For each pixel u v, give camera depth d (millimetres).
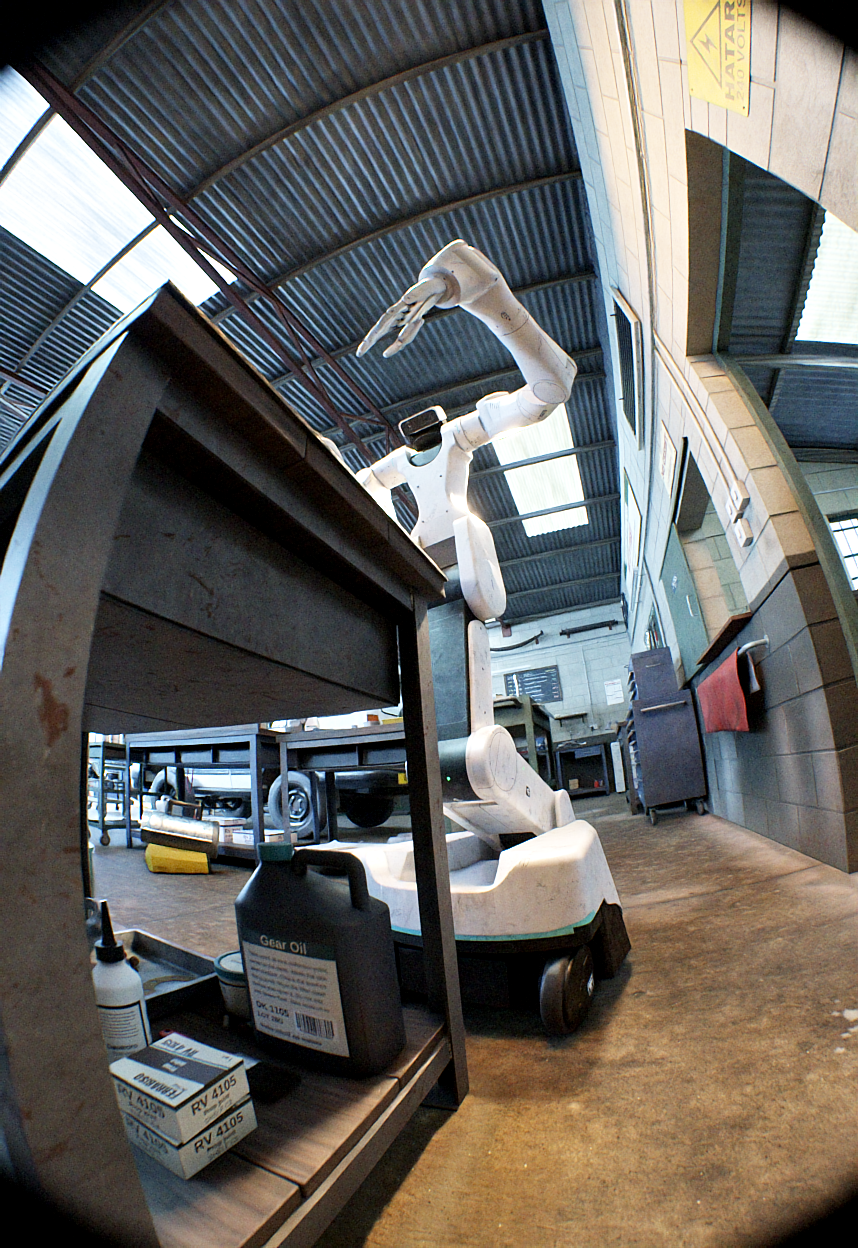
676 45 453
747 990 543
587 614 8230
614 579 7485
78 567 190
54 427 242
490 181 1982
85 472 196
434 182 1977
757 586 1517
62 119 898
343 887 498
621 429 3655
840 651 1061
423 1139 338
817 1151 167
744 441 1366
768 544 1329
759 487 1303
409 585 680
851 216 387
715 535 3019
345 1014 366
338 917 418
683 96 576
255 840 2316
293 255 2372
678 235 1082
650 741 3030
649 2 400
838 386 2172
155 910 1316
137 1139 172
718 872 1350
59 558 178
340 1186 190
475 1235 184
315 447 419
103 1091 104
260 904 439
